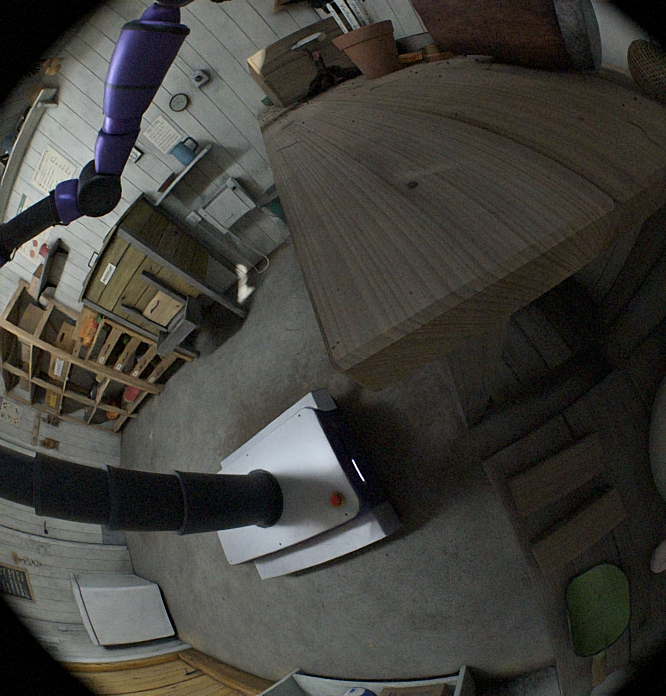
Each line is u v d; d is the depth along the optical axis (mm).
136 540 1424
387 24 149
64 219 245
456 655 409
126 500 303
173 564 1113
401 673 428
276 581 820
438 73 160
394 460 851
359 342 72
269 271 1673
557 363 543
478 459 726
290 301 1430
